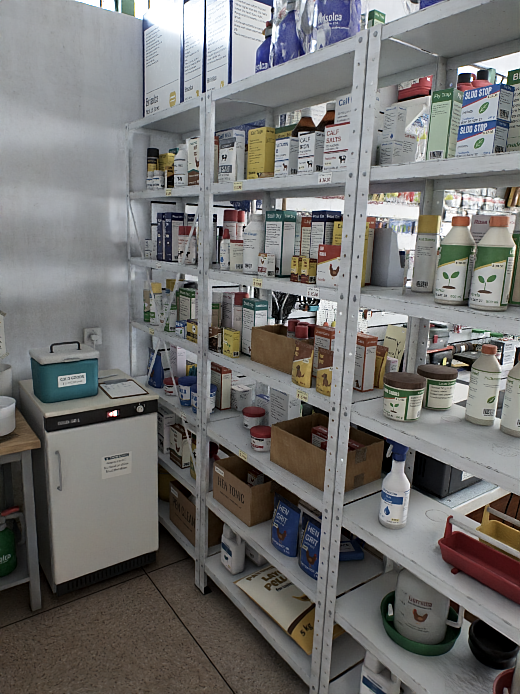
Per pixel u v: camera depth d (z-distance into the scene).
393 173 1.168
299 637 1.711
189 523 2.297
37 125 2.213
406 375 1.315
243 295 1.913
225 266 1.851
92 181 2.392
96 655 1.866
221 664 1.847
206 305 1.926
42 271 2.344
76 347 2.146
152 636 1.962
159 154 2.426
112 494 2.150
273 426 1.711
